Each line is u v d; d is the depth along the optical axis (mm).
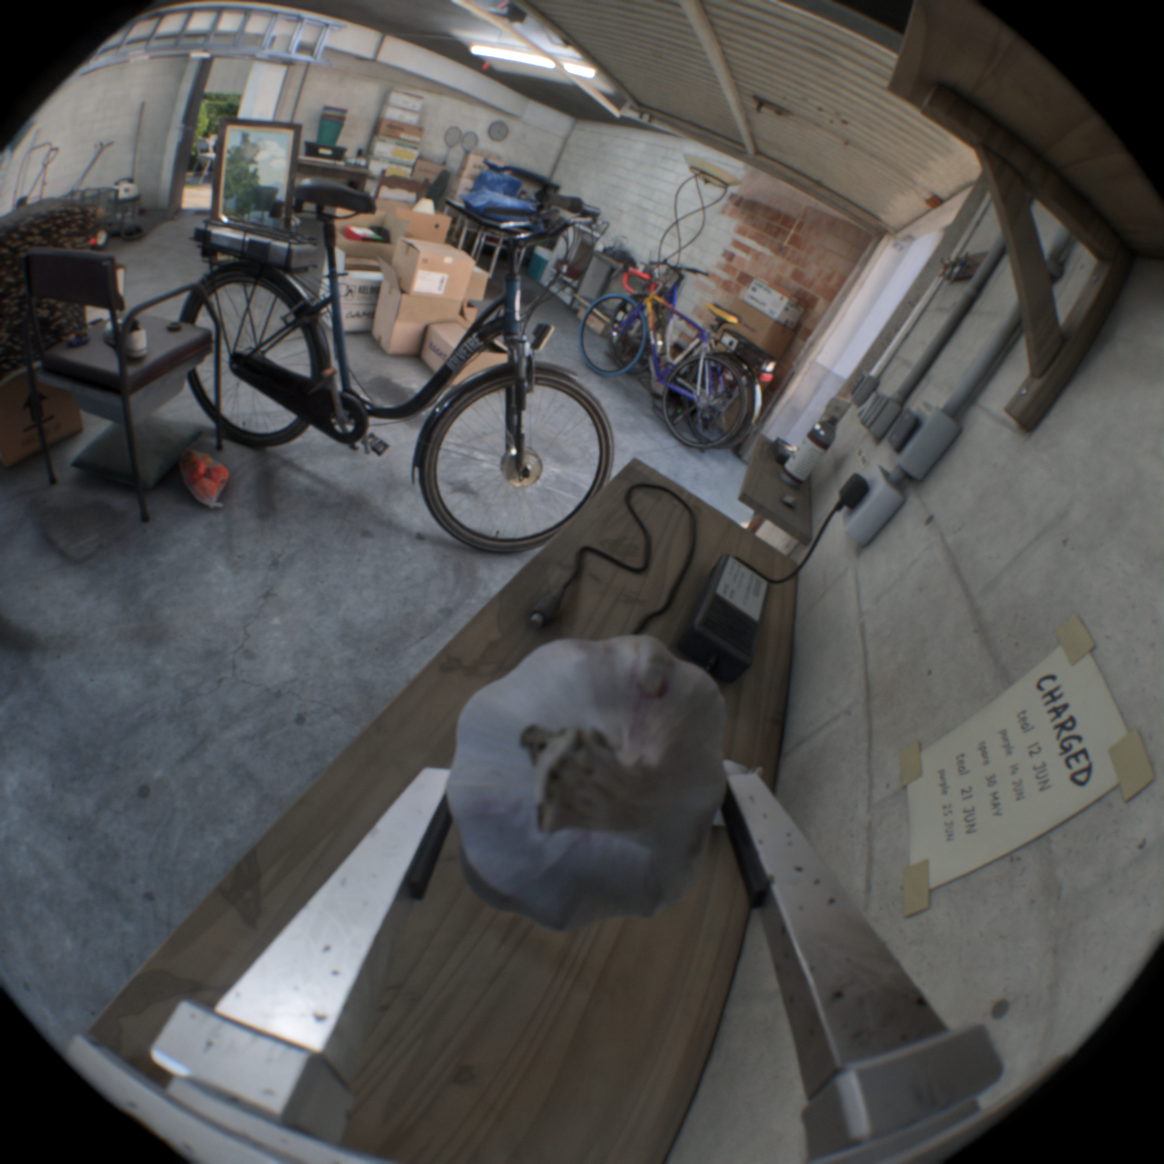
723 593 552
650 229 4524
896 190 1713
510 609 475
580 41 1678
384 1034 199
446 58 3501
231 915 211
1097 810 127
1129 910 76
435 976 235
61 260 718
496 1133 171
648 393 3961
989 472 364
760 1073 193
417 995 223
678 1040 244
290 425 1663
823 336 2990
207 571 1291
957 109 212
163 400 1299
